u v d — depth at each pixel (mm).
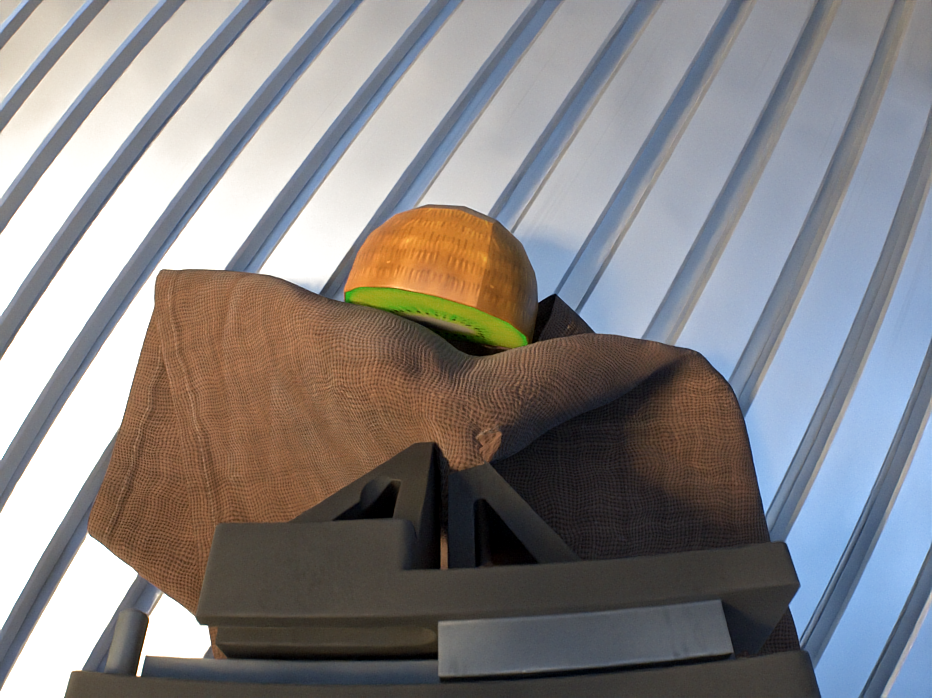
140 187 235
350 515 122
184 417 214
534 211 236
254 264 242
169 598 205
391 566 97
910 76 256
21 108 241
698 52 254
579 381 171
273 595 95
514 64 262
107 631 203
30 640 199
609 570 94
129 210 233
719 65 253
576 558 124
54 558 213
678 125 259
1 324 224
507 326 181
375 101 257
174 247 230
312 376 176
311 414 185
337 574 97
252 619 93
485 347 203
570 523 198
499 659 88
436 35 251
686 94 262
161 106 245
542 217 236
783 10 260
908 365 228
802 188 242
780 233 237
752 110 248
